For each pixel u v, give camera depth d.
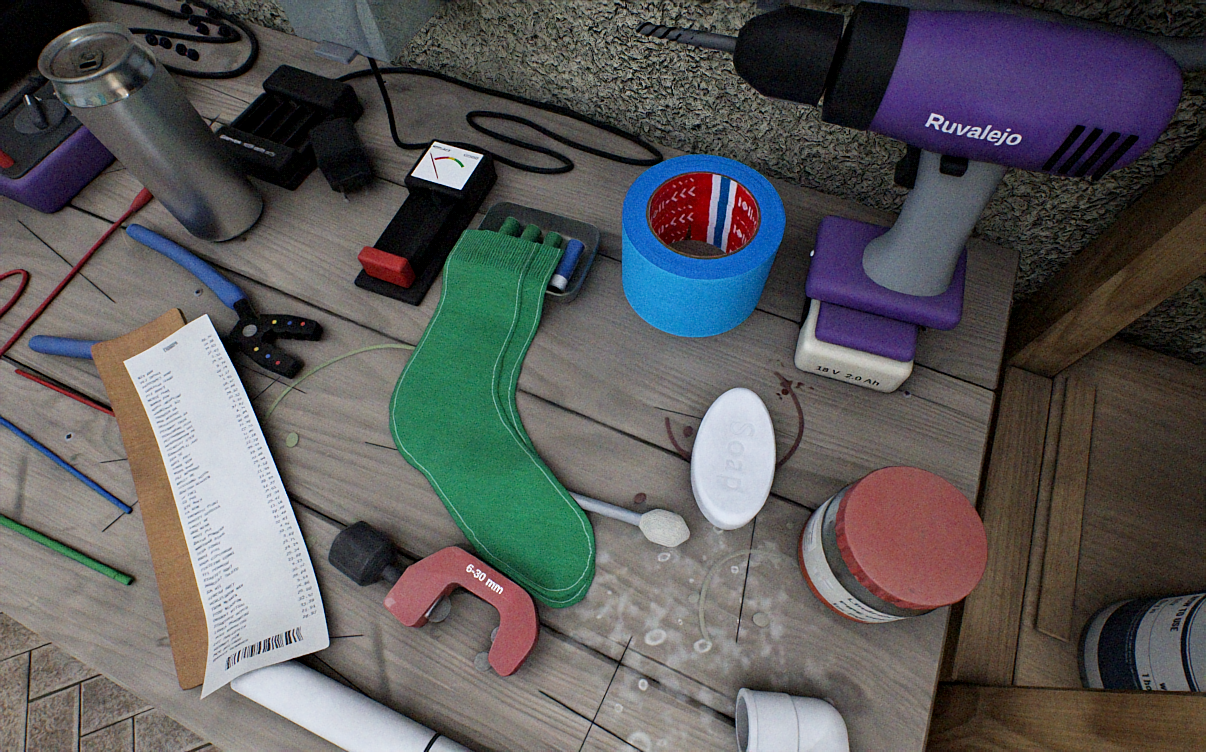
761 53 0.288
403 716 0.338
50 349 0.455
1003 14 0.264
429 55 0.601
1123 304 0.421
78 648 0.372
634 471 0.412
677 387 0.440
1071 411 0.491
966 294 0.469
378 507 0.406
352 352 0.460
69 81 0.373
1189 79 0.357
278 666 0.343
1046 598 0.428
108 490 0.417
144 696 0.359
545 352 0.456
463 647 0.365
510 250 0.468
